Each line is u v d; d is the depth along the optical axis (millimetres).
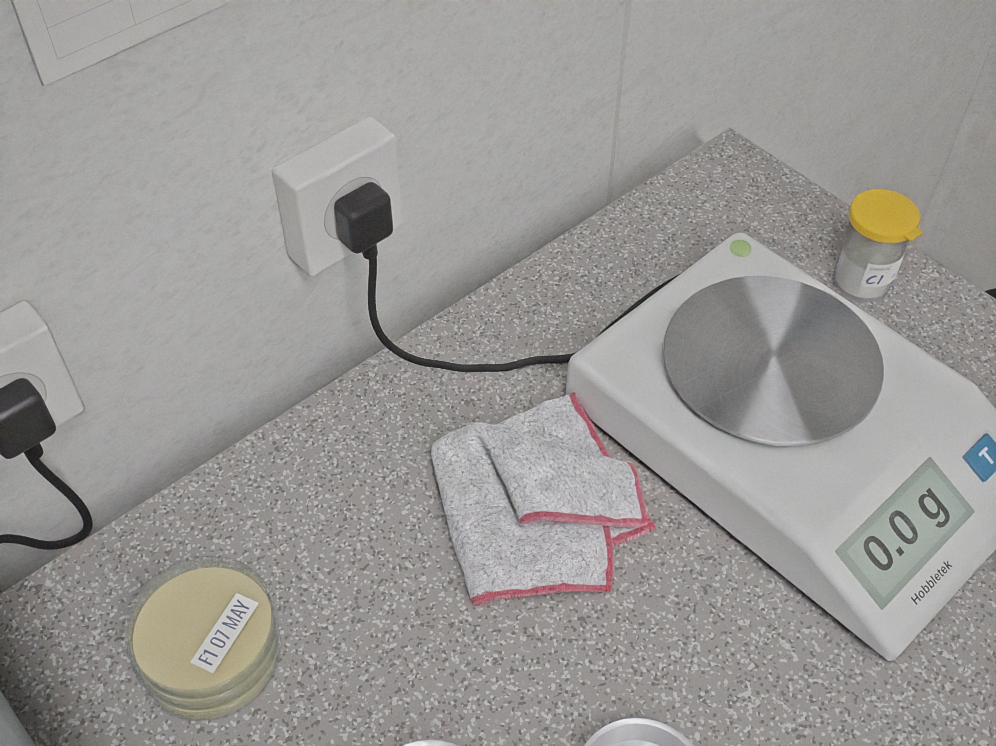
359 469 829
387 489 818
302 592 768
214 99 708
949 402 788
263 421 939
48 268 700
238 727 710
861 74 1312
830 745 703
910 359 812
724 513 770
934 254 1829
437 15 795
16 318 690
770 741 704
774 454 761
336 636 748
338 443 843
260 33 702
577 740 705
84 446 815
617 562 781
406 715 715
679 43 1021
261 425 941
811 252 964
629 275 948
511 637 747
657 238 974
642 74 1010
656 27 982
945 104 1546
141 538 793
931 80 1463
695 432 772
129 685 727
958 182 1720
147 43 652
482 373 884
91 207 694
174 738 706
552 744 703
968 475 771
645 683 727
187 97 694
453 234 962
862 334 806
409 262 944
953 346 900
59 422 741
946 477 765
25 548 837
